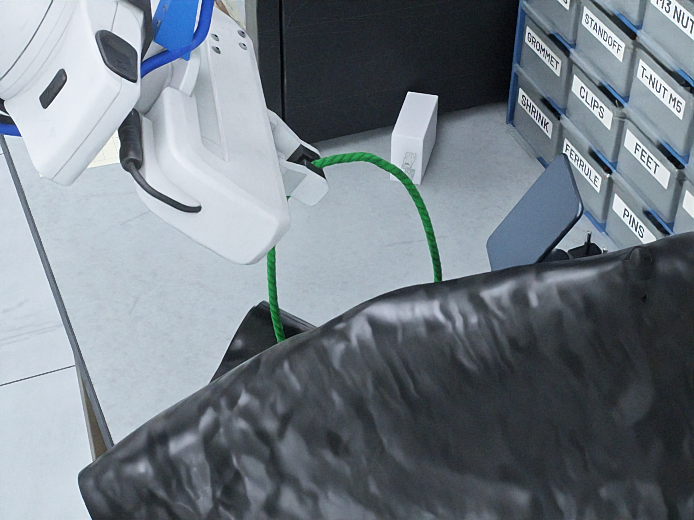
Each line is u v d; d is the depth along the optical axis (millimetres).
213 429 730
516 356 707
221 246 653
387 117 1061
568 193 782
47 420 1971
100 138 616
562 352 703
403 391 726
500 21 1044
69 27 631
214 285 938
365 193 1021
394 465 737
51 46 631
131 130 641
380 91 1041
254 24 964
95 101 605
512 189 1026
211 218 642
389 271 952
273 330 835
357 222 994
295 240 977
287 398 733
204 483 728
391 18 1001
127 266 953
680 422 721
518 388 714
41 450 1927
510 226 830
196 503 728
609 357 704
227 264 956
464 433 730
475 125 1091
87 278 943
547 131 1025
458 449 733
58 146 617
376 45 1011
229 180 641
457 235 983
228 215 642
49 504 1852
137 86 615
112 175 1035
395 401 728
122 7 645
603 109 936
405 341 721
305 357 732
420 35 1022
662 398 716
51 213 998
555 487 735
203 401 738
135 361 880
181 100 669
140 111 703
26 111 642
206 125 675
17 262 2242
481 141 1074
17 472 1895
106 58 611
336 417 735
